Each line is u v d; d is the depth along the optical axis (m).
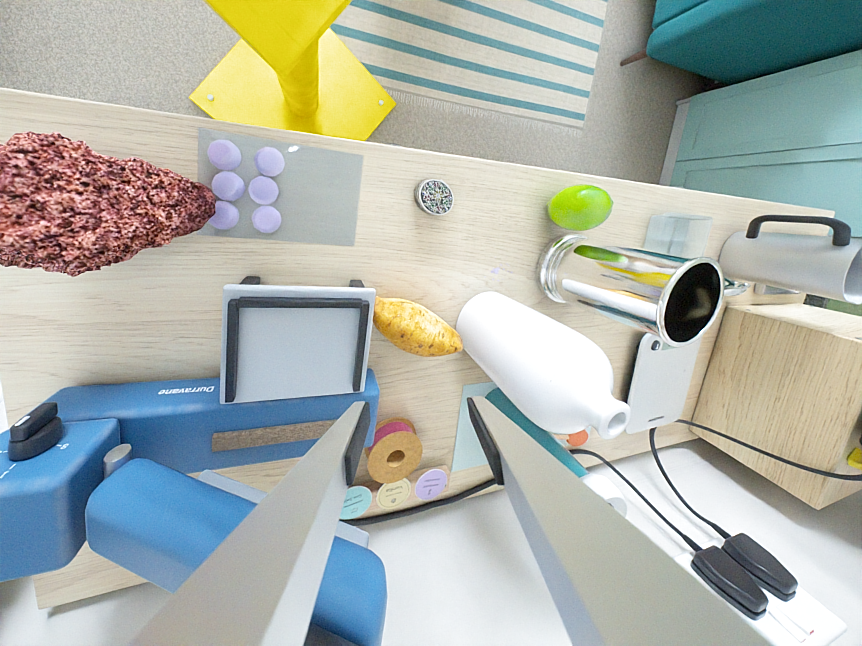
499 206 0.300
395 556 0.317
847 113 0.929
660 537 0.359
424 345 0.248
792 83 1.040
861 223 0.893
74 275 0.161
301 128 0.922
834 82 0.955
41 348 0.210
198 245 0.227
